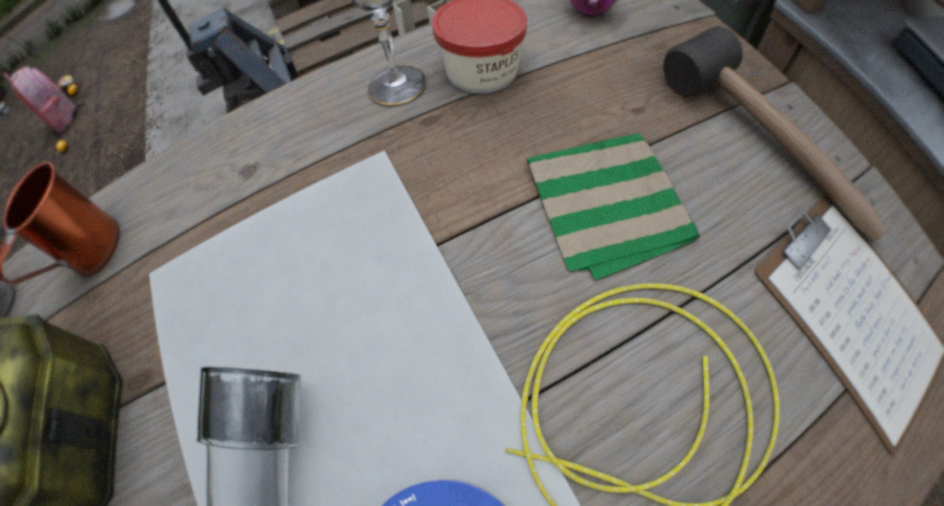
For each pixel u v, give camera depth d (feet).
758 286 1.178
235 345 1.222
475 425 1.086
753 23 2.006
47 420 0.853
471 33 1.375
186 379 1.184
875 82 1.332
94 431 1.012
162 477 1.061
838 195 1.205
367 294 1.261
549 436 1.062
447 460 1.054
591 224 1.289
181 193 1.499
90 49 7.192
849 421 0.973
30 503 0.735
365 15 5.343
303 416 1.122
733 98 1.506
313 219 1.386
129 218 1.478
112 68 6.582
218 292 1.301
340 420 1.113
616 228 1.278
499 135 1.478
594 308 1.180
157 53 6.467
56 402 0.900
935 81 1.264
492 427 1.081
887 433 0.922
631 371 1.113
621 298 1.201
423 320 1.216
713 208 1.302
